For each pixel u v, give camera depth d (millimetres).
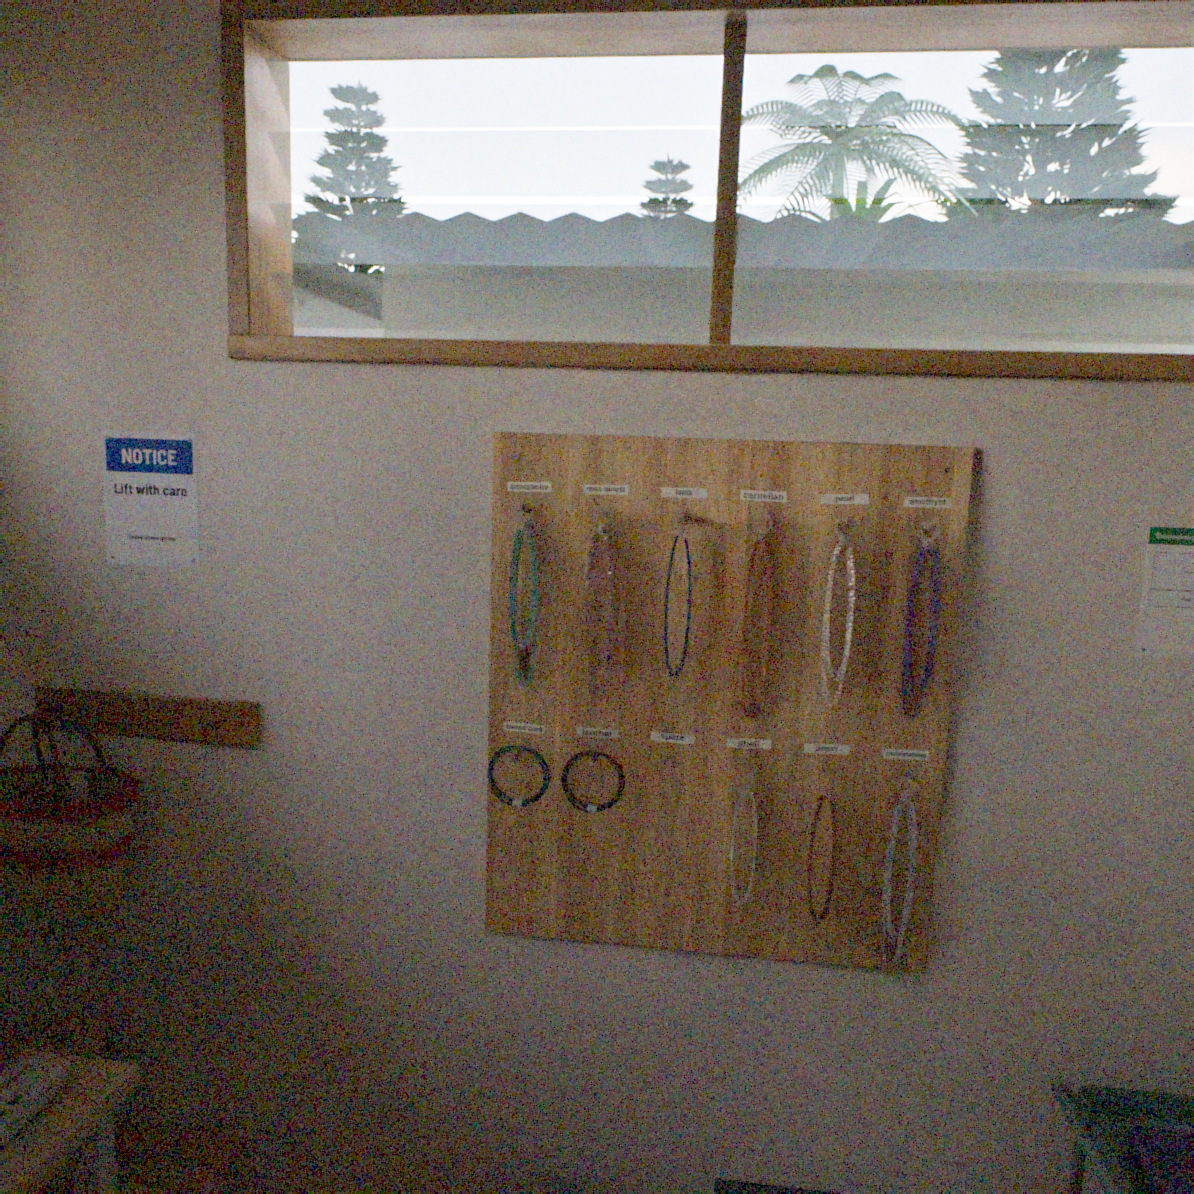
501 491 1610
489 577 1653
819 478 1541
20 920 1876
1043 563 1534
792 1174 1748
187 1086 1884
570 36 1575
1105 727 1560
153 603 1740
